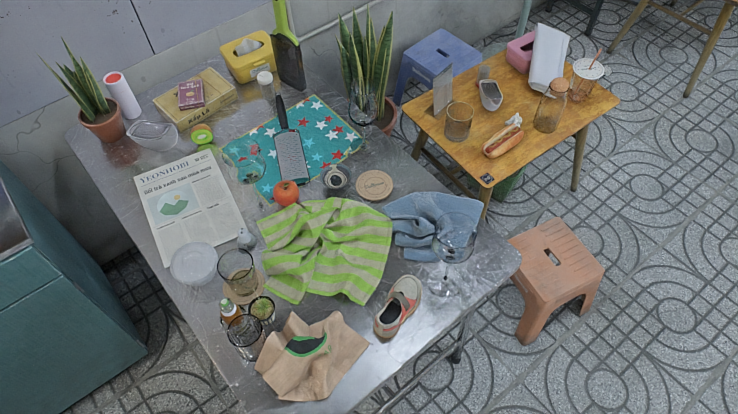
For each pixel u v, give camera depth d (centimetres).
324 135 139.0
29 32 132.3
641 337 182.4
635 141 232.4
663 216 210.1
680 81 253.1
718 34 223.9
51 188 165.7
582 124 171.7
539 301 163.0
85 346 152.0
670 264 198.0
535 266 167.3
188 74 153.5
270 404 100.7
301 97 147.3
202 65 155.6
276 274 114.4
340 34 186.7
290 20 181.4
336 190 128.9
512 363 178.2
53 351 144.4
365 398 101.5
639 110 242.9
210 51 170.5
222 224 123.3
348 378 103.2
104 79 134.4
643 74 256.3
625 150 229.6
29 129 148.6
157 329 187.4
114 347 161.3
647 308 188.3
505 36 274.3
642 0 240.3
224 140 138.8
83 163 135.2
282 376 98.5
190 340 184.8
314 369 101.0
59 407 163.2
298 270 111.0
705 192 216.3
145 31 152.0
